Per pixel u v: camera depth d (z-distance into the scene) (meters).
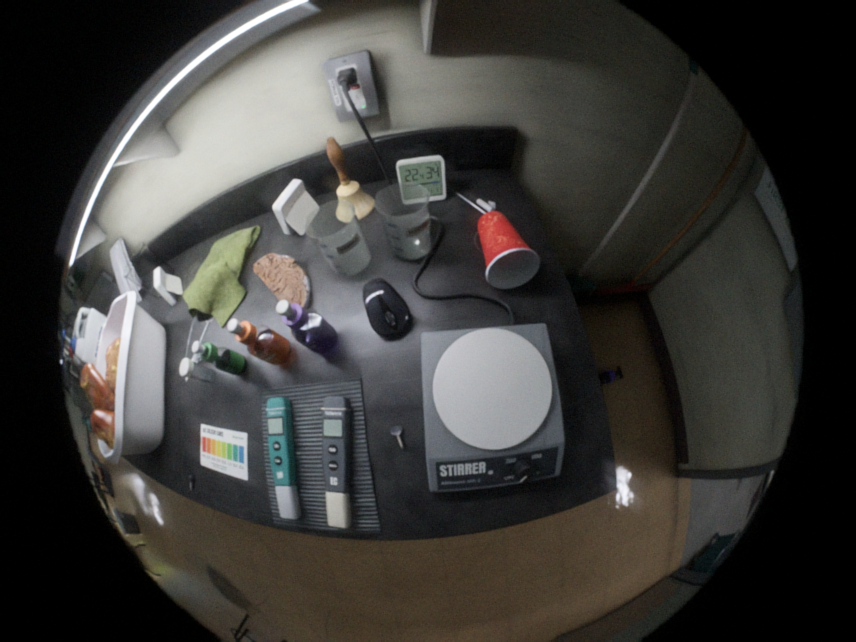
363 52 0.209
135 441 0.195
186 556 0.689
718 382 0.658
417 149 0.415
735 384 0.537
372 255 0.394
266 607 0.648
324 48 0.201
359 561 0.865
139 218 0.313
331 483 0.248
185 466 0.266
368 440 0.288
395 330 0.328
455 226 0.407
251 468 0.273
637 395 1.078
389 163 0.438
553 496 0.245
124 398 0.191
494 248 0.311
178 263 0.464
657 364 1.126
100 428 0.124
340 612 0.711
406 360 0.325
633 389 1.094
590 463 0.255
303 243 0.421
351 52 0.222
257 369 0.331
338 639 0.597
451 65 0.268
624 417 1.044
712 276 0.668
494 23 0.184
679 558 0.550
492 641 0.590
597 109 0.318
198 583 0.575
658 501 0.814
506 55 0.244
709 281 0.694
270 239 0.437
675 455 0.899
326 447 0.266
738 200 0.368
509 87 0.307
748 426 0.395
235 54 0.135
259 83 0.217
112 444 0.150
